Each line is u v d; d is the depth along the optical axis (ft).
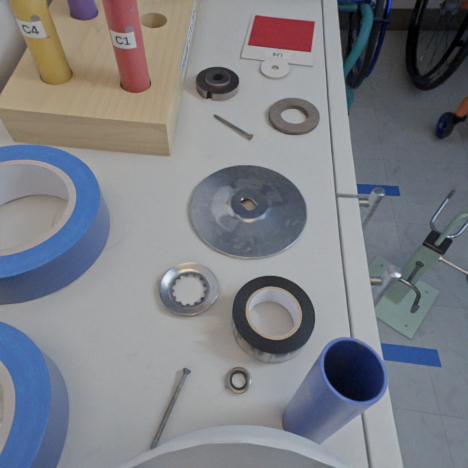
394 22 6.887
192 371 0.884
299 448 0.207
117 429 0.822
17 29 1.503
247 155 1.255
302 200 1.146
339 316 0.962
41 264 0.885
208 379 0.875
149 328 0.935
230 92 1.382
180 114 1.354
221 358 0.900
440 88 6.164
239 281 1.007
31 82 1.220
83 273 1.004
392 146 5.495
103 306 0.964
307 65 1.508
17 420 0.720
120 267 1.023
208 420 0.832
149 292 0.985
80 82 1.230
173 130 1.268
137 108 1.175
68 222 0.948
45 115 1.159
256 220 1.084
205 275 1.005
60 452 0.791
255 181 1.174
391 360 3.886
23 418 0.721
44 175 1.070
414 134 5.625
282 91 1.431
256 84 1.450
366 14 4.327
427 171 5.249
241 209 1.100
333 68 1.515
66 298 0.974
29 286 0.919
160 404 0.847
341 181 1.209
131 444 0.809
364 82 6.248
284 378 0.880
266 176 1.191
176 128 1.316
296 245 1.071
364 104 5.969
